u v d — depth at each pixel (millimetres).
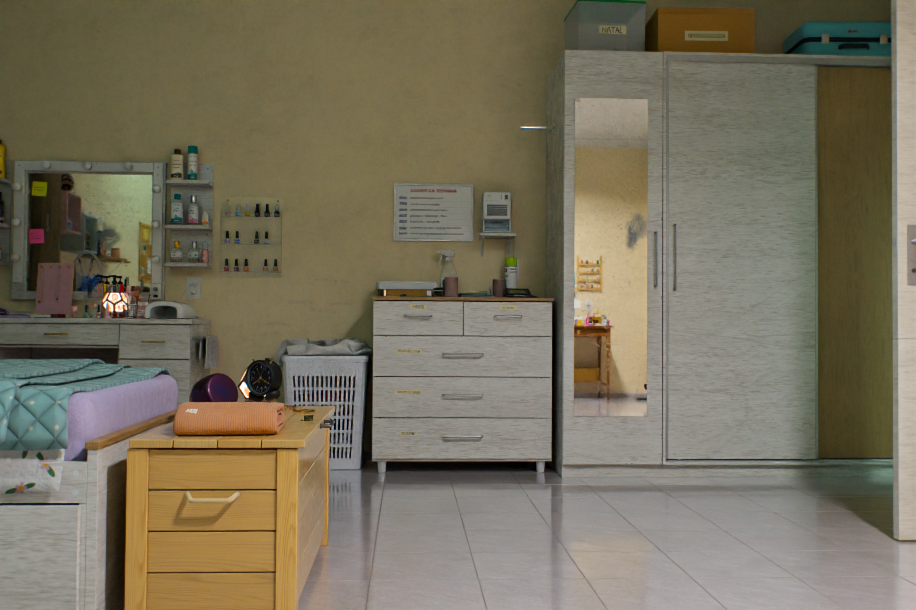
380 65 4996
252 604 2164
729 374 4457
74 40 4912
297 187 4956
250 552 2167
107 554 2192
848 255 4534
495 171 5015
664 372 4430
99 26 4921
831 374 4515
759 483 4290
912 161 3159
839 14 5140
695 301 4457
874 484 4285
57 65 4904
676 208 4463
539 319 4537
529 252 5014
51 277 4824
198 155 4932
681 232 4462
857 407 4517
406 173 4989
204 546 2162
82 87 4908
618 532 3242
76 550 2093
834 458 4575
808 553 2961
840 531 3285
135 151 4915
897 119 3159
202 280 4917
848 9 5143
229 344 4916
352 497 3865
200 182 4805
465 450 4502
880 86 4564
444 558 2862
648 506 3718
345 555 2890
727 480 4368
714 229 4471
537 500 3829
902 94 3163
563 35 5054
